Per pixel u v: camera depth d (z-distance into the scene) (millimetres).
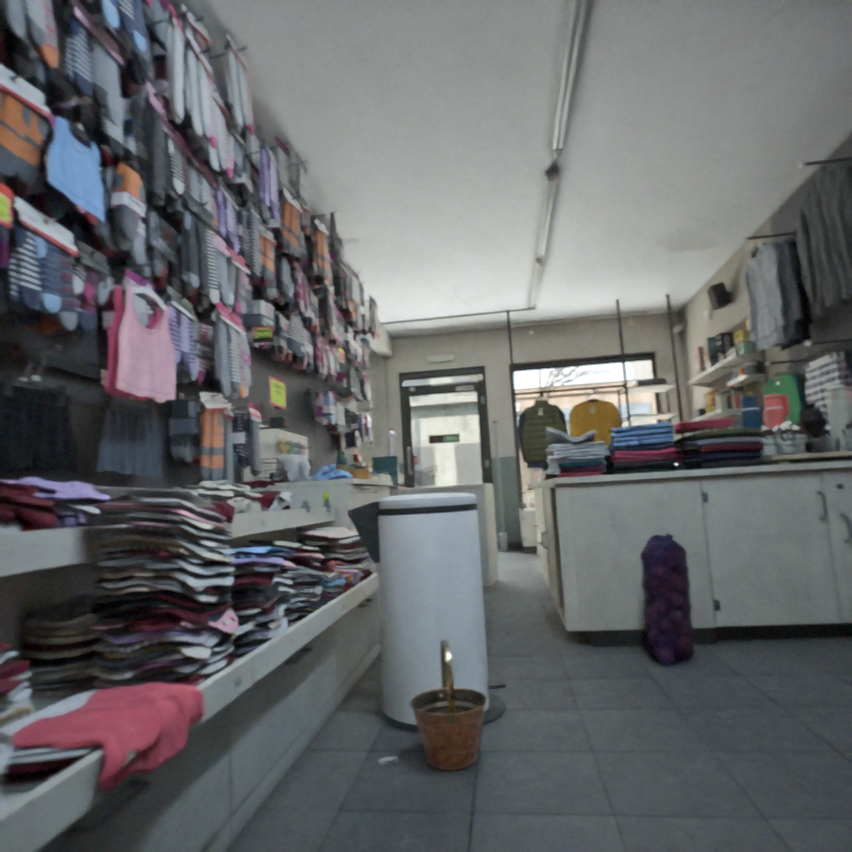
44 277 1486
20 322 1512
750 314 4269
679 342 6934
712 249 5137
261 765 1337
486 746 1561
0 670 940
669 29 2604
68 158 1523
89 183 1598
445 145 3387
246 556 1397
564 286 5877
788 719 1618
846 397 2645
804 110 3237
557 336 7155
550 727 1662
